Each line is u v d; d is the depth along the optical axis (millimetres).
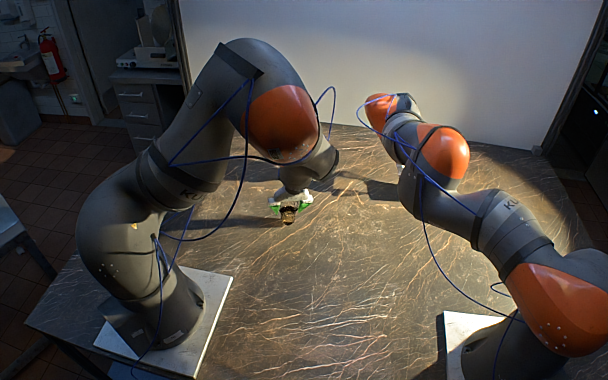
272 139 493
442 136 736
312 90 1612
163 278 732
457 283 1008
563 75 1292
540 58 1275
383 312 940
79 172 2656
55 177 2608
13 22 2555
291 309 949
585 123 2789
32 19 2481
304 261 1076
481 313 927
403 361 831
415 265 1062
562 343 479
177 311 814
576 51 1211
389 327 905
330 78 1553
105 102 3296
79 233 588
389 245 1125
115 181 634
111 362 1529
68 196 2434
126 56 2034
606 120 2486
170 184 552
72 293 957
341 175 1398
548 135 1475
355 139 1600
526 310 546
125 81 1980
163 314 785
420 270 1048
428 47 1366
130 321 754
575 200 2441
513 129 1517
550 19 1164
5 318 1644
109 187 635
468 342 825
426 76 1451
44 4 2411
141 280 653
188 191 566
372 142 1583
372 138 1608
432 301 963
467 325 885
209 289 976
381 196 1305
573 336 464
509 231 607
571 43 1197
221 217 1216
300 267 1058
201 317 895
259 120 484
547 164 1480
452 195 744
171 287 776
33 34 2616
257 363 830
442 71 1420
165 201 575
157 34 2041
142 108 2121
